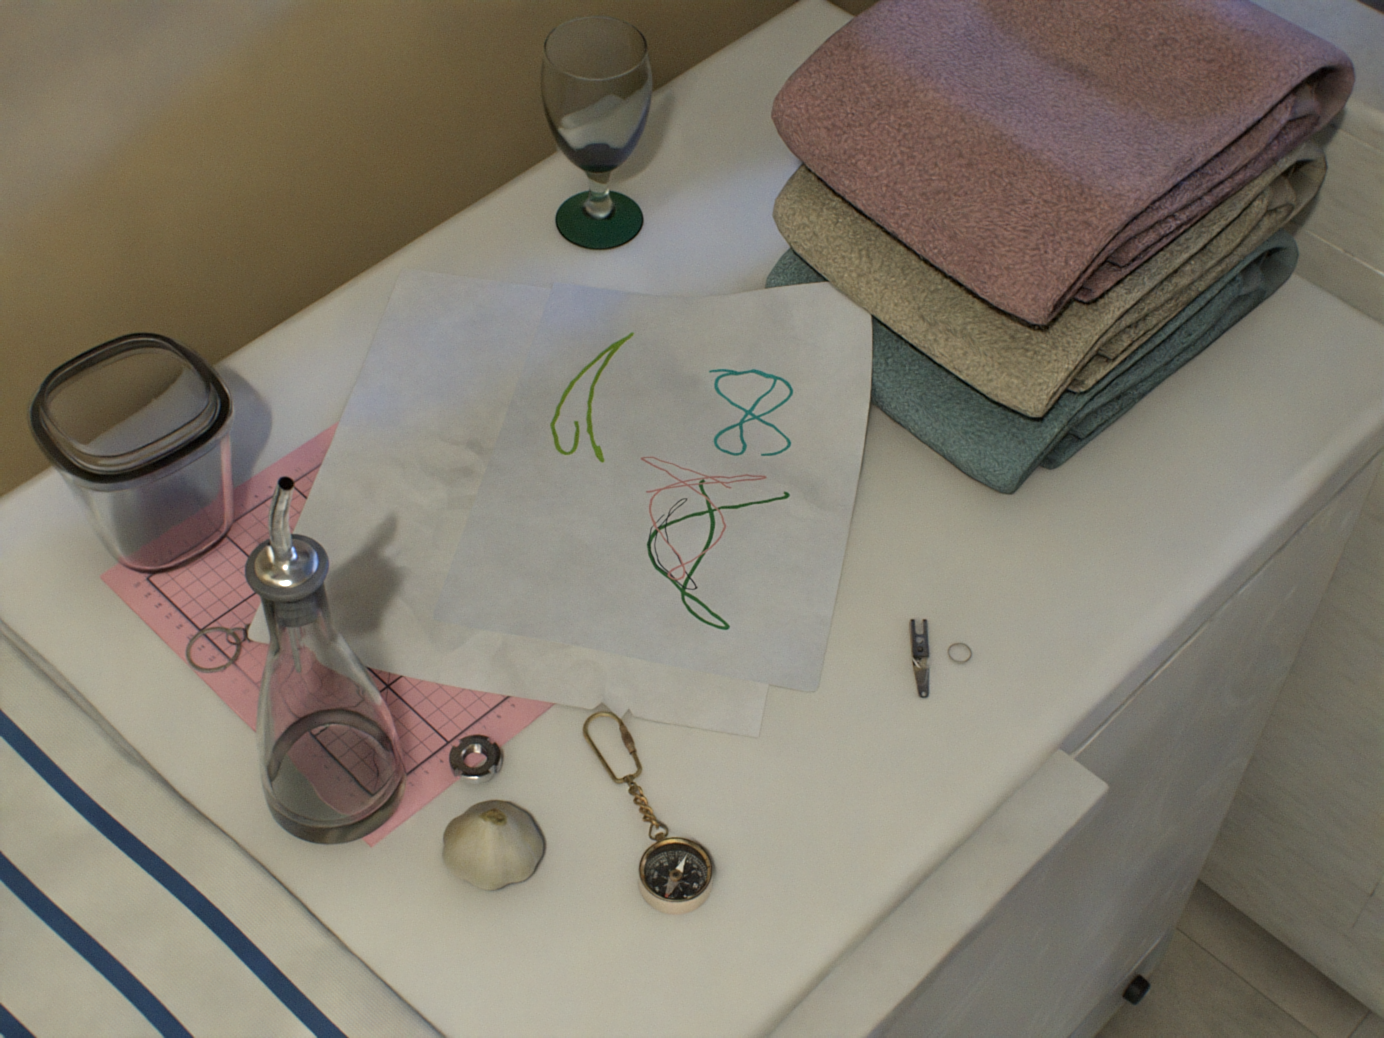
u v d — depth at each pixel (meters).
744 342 1.207
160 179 1.195
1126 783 1.262
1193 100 1.072
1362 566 1.512
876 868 0.986
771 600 1.091
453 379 1.195
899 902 0.993
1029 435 1.122
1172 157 1.039
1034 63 1.096
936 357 1.102
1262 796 1.766
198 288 1.273
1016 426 1.125
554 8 1.379
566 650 1.064
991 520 1.134
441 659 1.057
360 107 1.290
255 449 1.156
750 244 1.279
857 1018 0.957
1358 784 1.661
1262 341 1.232
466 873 0.956
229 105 1.202
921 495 1.144
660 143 1.342
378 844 0.988
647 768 1.021
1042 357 1.069
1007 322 1.082
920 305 1.104
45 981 0.934
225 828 0.992
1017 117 1.061
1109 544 1.124
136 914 0.957
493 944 0.954
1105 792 1.046
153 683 1.048
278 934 0.951
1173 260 1.090
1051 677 1.063
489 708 1.039
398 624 1.069
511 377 1.197
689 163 1.330
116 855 0.978
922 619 1.077
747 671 1.060
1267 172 1.127
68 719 1.027
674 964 0.950
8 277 1.150
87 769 1.008
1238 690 1.365
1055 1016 1.571
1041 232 1.023
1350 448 1.186
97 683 1.047
